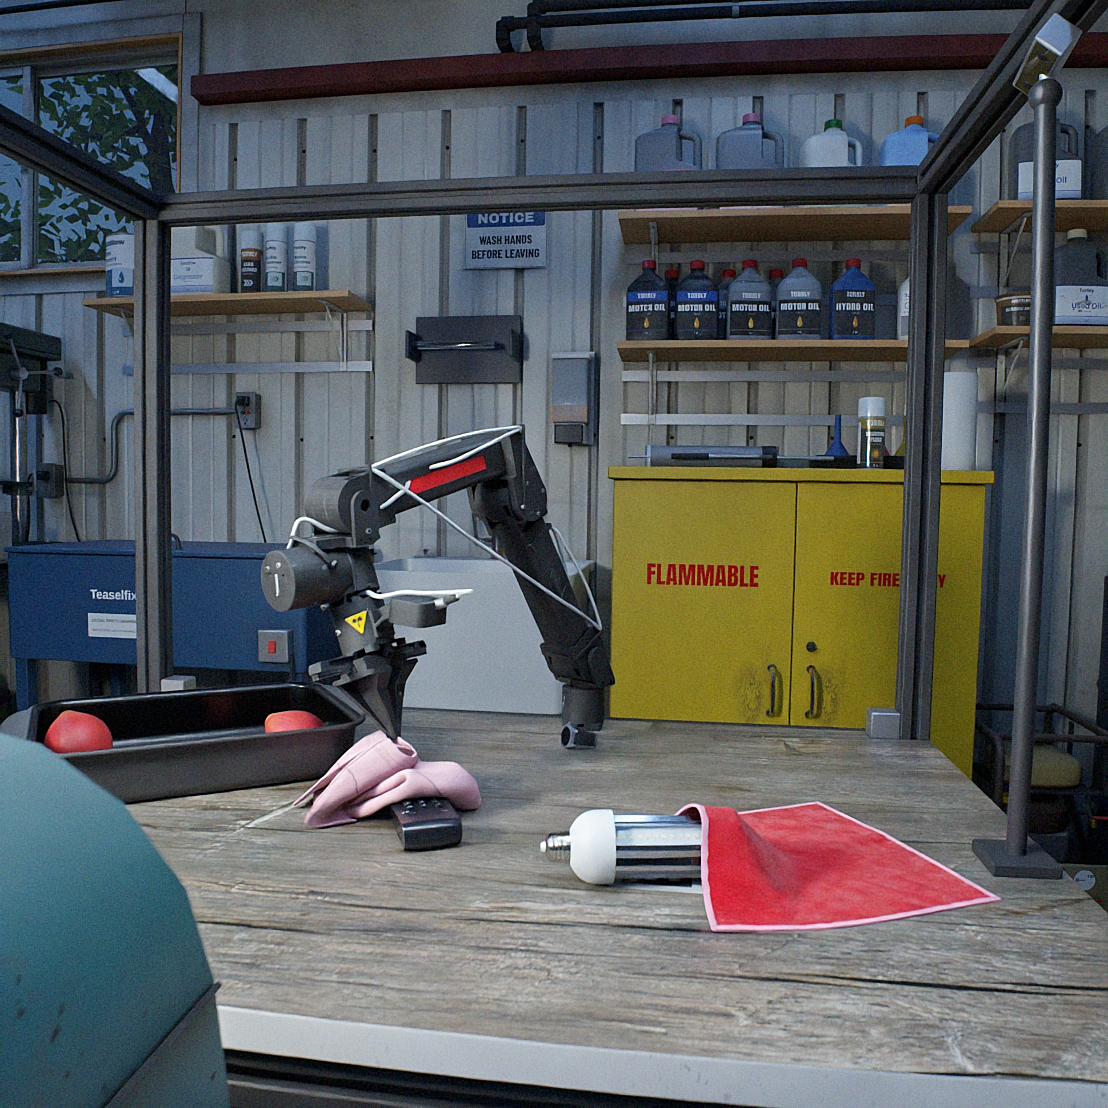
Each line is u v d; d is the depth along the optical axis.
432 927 0.662
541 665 2.109
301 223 2.537
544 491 1.113
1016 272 2.410
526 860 0.791
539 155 2.575
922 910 0.691
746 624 2.124
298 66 2.676
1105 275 2.264
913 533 1.195
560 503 2.624
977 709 2.384
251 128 2.692
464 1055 0.528
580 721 1.241
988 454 2.449
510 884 0.741
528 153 2.579
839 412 2.499
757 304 2.336
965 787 1.006
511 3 2.569
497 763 1.084
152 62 2.800
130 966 0.257
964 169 1.074
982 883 0.746
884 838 0.843
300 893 0.715
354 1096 0.554
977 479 2.020
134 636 2.228
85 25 2.746
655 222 2.332
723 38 2.496
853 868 0.774
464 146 2.604
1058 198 2.209
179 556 2.197
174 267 2.571
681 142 2.523
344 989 0.574
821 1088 0.499
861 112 2.443
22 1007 0.213
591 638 1.224
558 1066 0.520
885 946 0.638
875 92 2.434
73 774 0.290
